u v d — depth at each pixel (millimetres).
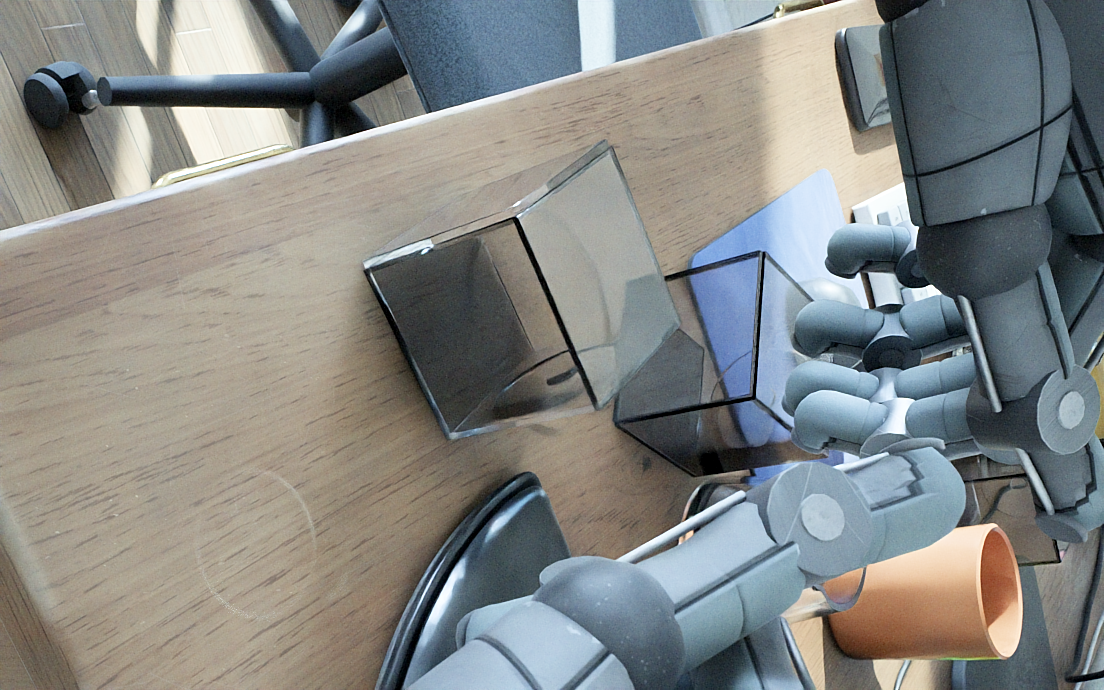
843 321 337
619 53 1140
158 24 1303
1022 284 248
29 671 358
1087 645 1206
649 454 594
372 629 435
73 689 347
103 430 357
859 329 337
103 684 349
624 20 1154
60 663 345
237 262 403
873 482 203
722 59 698
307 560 414
